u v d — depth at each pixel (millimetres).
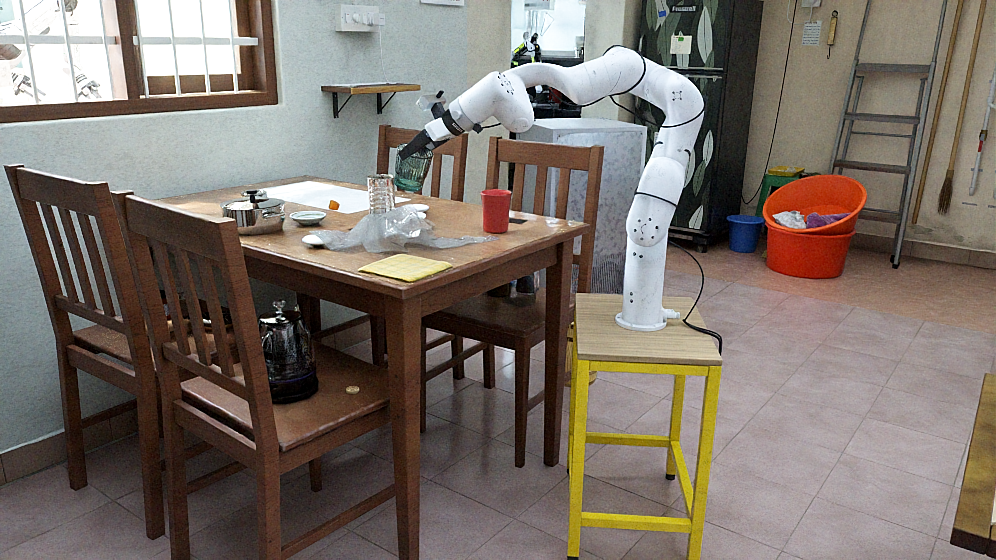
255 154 2636
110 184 2254
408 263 1690
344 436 1677
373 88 2788
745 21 4429
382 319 2489
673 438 2202
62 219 1820
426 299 1684
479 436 2480
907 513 2107
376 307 1678
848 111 4712
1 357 2106
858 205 4223
